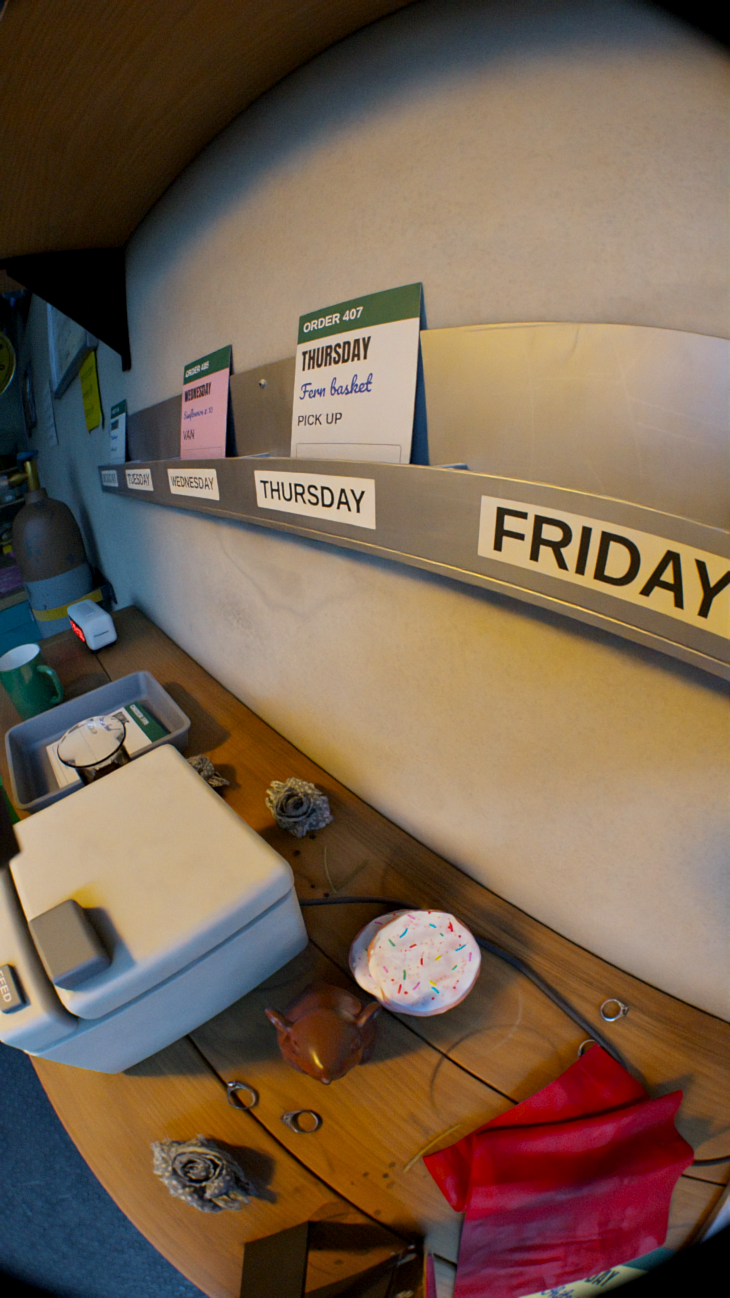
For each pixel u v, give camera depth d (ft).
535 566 0.486
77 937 0.452
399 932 0.729
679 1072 0.304
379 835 1.164
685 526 0.318
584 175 0.233
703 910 0.456
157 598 2.309
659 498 0.398
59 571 3.065
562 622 0.596
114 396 1.818
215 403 1.060
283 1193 0.265
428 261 0.486
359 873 1.052
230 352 0.956
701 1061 0.295
